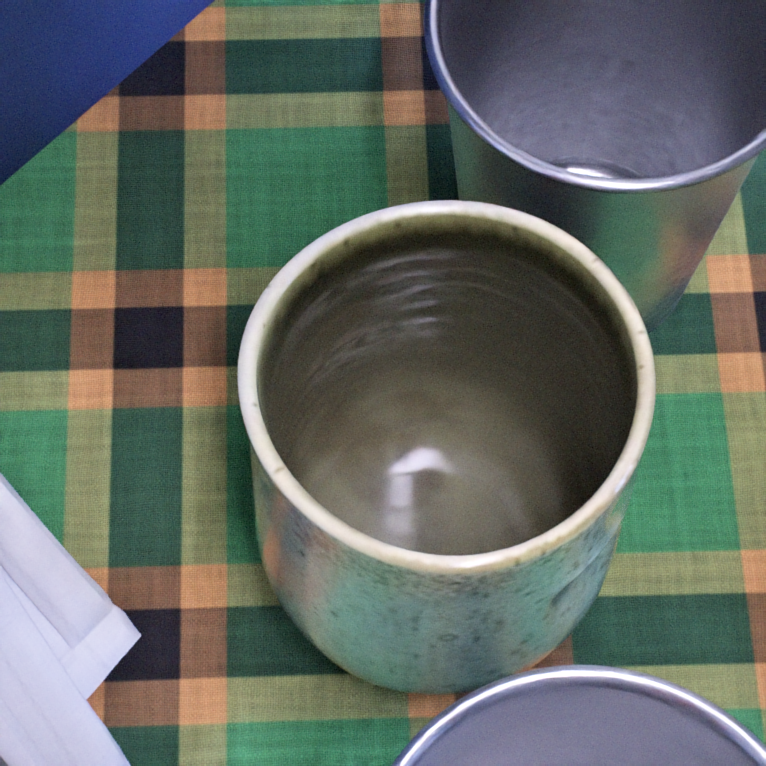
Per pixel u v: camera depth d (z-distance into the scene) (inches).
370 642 16.93
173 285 20.57
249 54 21.78
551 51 19.66
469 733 14.90
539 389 18.44
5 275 20.60
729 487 19.67
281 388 16.97
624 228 17.46
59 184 21.07
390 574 15.44
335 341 17.68
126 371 20.15
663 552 19.38
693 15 18.91
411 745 14.50
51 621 17.13
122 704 18.69
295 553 16.36
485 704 14.67
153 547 19.35
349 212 20.96
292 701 18.72
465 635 16.49
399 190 21.08
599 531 15.85
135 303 20.48
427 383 19.03
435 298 17.65
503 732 15.21
